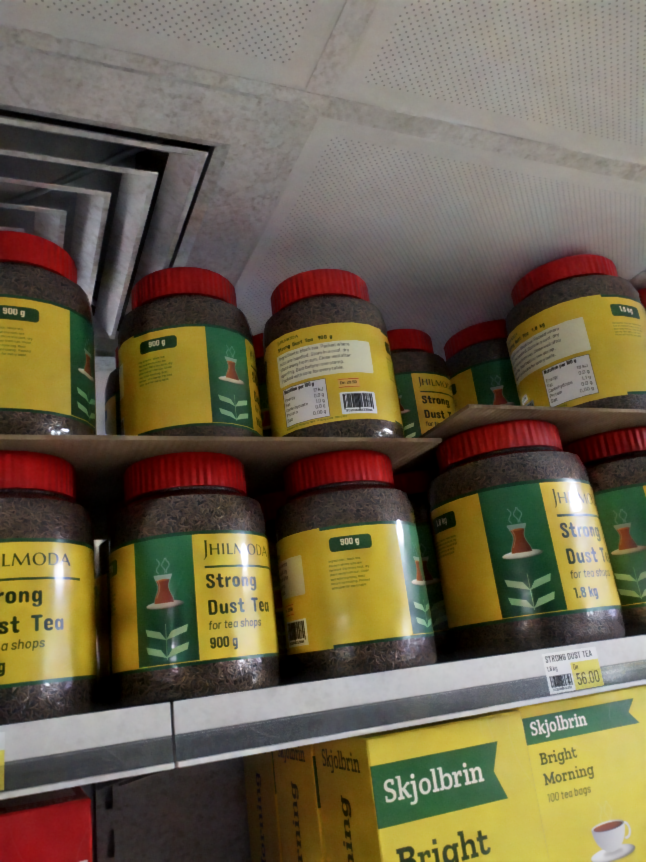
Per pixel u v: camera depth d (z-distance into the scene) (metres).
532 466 0.719
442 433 0.770
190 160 0.688
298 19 0.556
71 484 0.582
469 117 0.684
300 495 0.657
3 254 0.603
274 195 0.757
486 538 0.710
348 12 0.554
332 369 0.684
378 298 1.006
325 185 0.754
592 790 0.635
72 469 0.589
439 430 0.758
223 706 0.510
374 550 0.615
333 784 0.615
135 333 0.671
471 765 0.585
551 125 0.709
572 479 0.732
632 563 0.783
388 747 0.564
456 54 0.609
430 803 0.562
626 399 0.831
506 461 0.724
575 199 0.835
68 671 0.506
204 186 0.723
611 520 0.803
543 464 0.722
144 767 0.475
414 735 0.575
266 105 0.629
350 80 0.622
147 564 0.558
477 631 0.705
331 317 0.701
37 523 0.522
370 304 0.731
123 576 0.570
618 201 0.850
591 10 0.583
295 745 0.516
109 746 0.474
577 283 0.882
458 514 0.739
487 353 1.036
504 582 0.692
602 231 0.910
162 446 0.580
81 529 0.554
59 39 0.545
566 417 0.771
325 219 0.812
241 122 0.643
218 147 0.673
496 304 1.070
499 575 0.696
